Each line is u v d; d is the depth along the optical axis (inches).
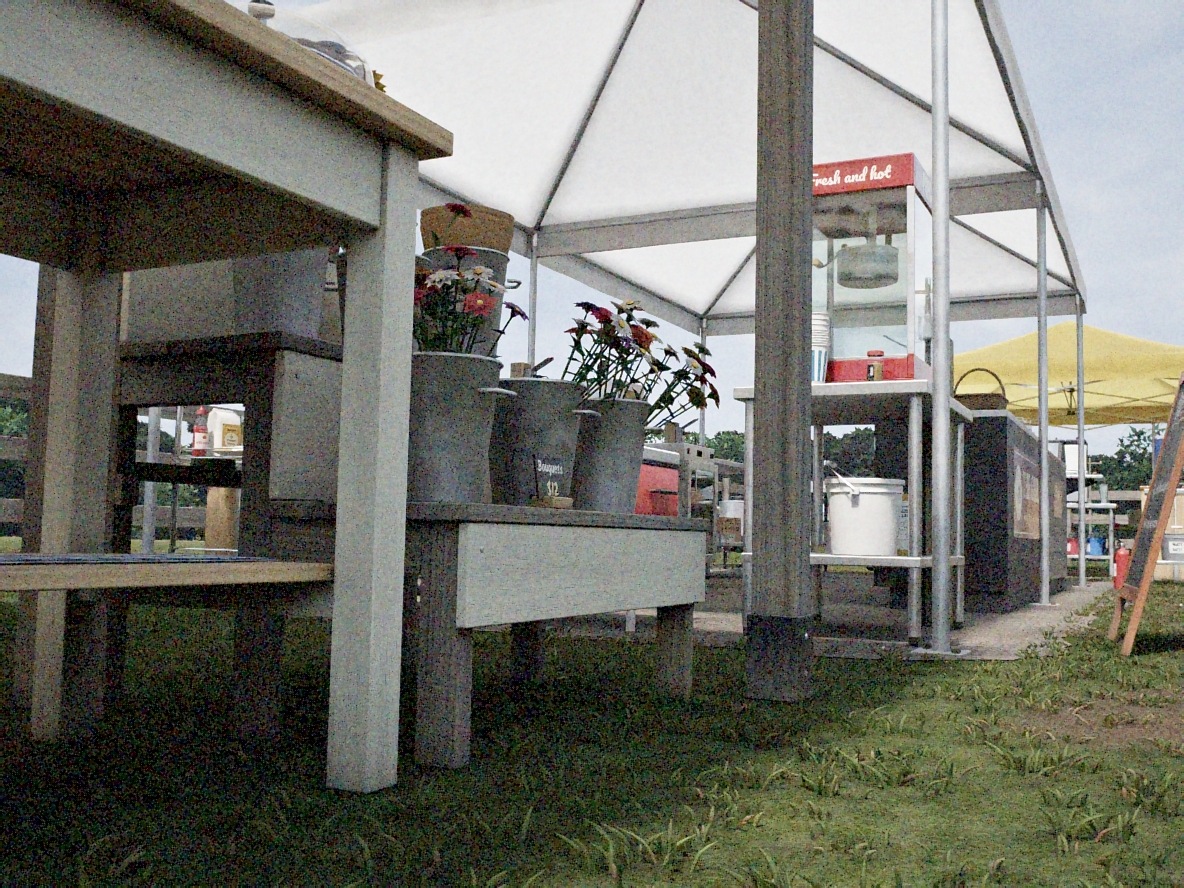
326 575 52.98
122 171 59.58
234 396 65.74
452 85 222.82
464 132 239.08
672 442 334.38
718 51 230.18
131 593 59.77
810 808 50.47
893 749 65.68
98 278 63.33
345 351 53.80
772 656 84.77
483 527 58.48
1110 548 447.80
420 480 63.03
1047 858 43.22
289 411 64.11
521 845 43.58
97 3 39.21
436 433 62.83
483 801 50.62
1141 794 52.14
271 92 46.96
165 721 68.97
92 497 62.80
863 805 51.49
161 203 61.92
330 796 50.77
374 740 51.87
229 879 38.31
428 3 161.06
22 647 72.33
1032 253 323.54
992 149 234.89
